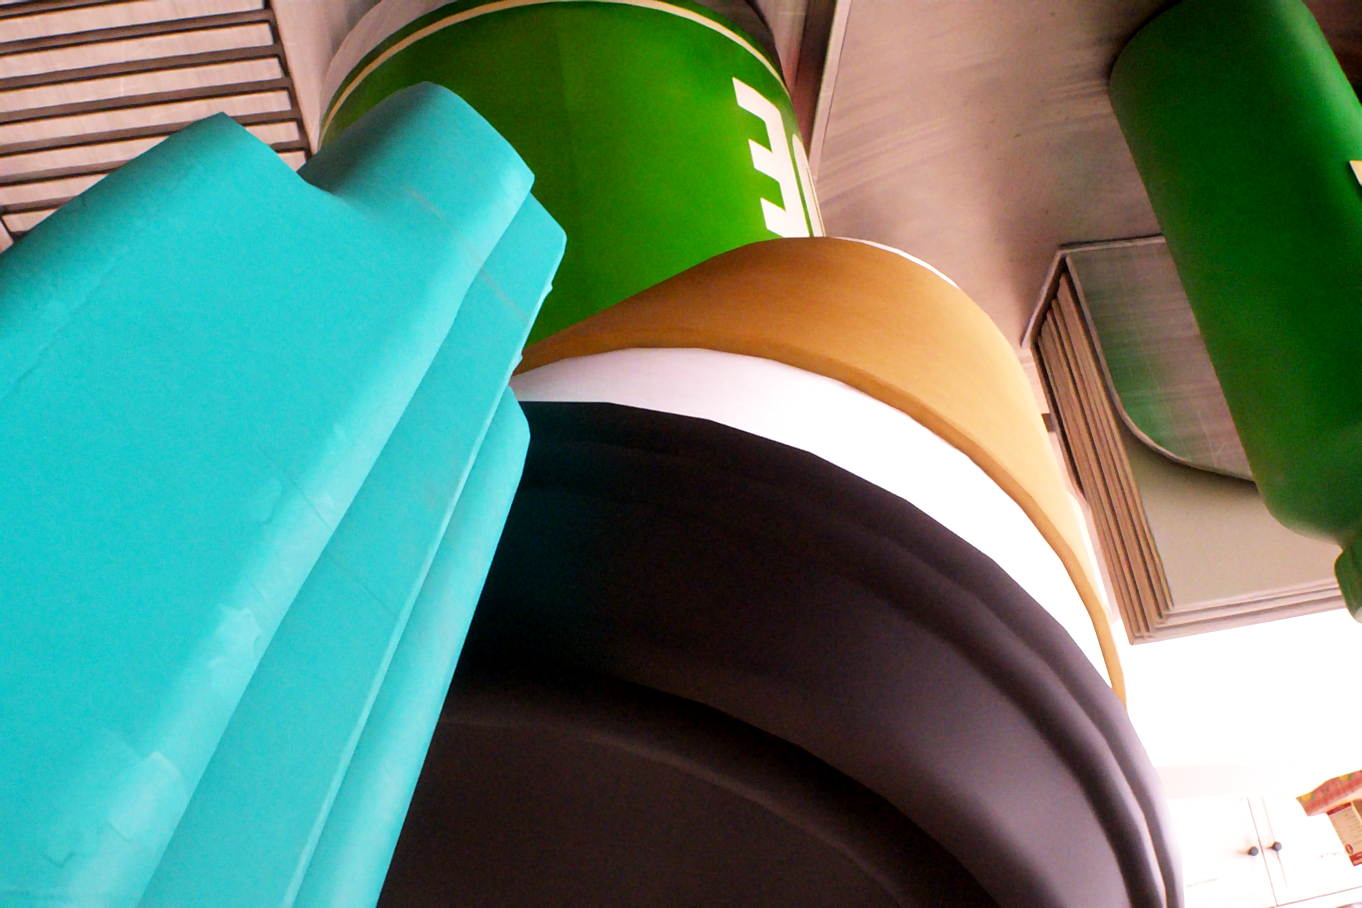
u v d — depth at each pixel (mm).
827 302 102
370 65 280
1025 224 422
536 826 62
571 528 61
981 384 102
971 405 93
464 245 52
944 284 134
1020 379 125
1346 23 353
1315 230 297
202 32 291
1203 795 2410
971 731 59
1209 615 395
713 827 60
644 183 250
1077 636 74
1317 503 292
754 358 86
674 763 57
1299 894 3878
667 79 266
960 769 57
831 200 398
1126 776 66
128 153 321
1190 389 411
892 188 397
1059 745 63
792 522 62
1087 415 441
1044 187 406
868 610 61
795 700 56
